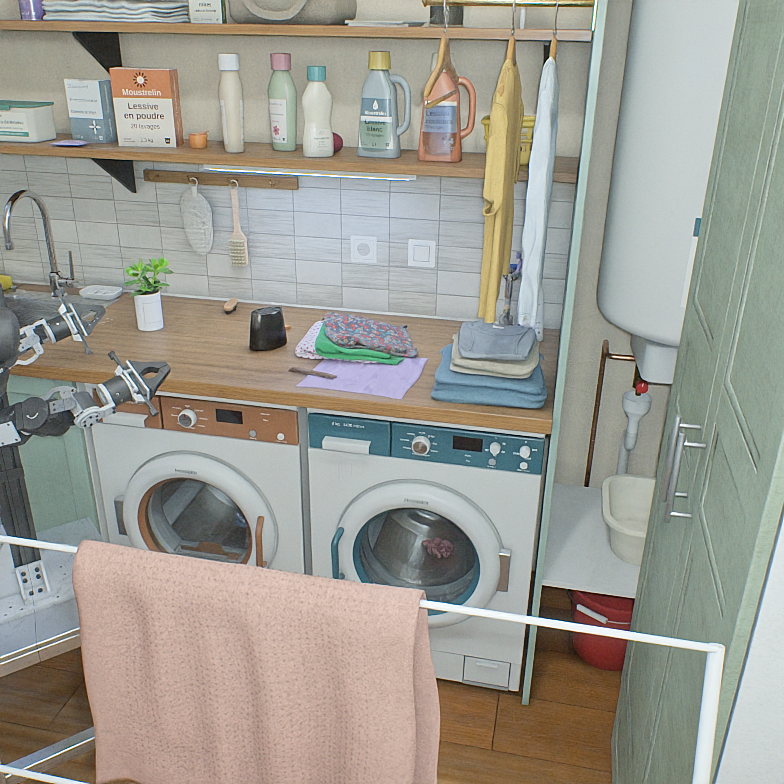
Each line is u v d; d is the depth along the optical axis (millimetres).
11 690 2274
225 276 2589
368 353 2140
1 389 1605
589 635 2344
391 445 2029
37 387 2166
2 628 1819
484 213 1587
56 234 2659
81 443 2212
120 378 1647
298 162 2107
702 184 1688
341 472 2097
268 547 2203
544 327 2424
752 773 1031
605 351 2280
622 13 2054
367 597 748
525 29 1864
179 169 2474
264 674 788
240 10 2008
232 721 843
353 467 2083
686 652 1250
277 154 2180
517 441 1946
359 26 1939
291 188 2408
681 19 1616
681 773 1193
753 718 995
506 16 2114
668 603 1420
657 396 2450
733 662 970
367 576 2189
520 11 1966
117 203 2566
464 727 2178
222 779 869
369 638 752
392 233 2412
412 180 2334
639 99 1752
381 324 2324
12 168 2595
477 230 2353
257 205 2467
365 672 770
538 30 1859
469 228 2356
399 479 2072
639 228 1818
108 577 795
